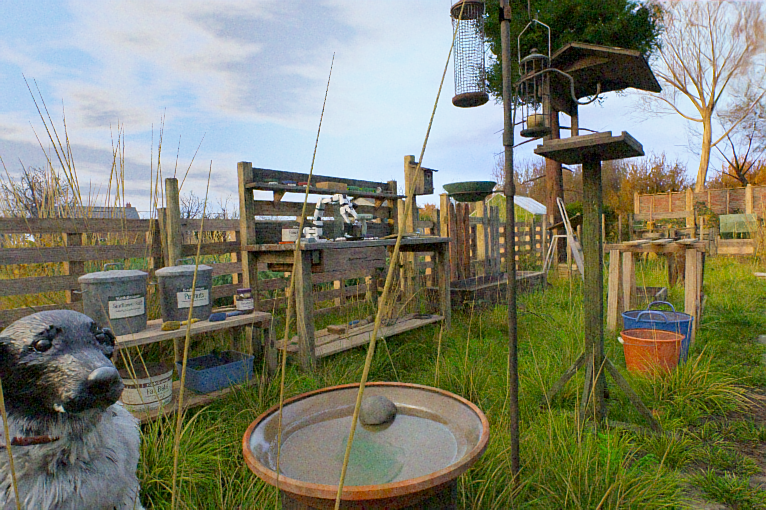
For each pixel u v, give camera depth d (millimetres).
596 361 1777
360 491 479
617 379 1751
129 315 1863
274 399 2049
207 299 2161
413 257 3889
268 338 2293
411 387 813
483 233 4648
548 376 2218
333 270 2432
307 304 2332
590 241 1764
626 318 2665
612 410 1844
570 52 1593
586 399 1692
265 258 2608
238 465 1524
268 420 694
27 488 644
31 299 3170
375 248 2712
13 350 593
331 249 2422
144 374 1881
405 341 3192
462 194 1217
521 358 2585
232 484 1462
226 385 2153
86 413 578
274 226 2814
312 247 2313
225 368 2141
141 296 1917
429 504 567
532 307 4186
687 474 1427
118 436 754
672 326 2479
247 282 2626
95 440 685
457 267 4236
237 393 2224
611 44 8234
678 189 22043
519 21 9408
